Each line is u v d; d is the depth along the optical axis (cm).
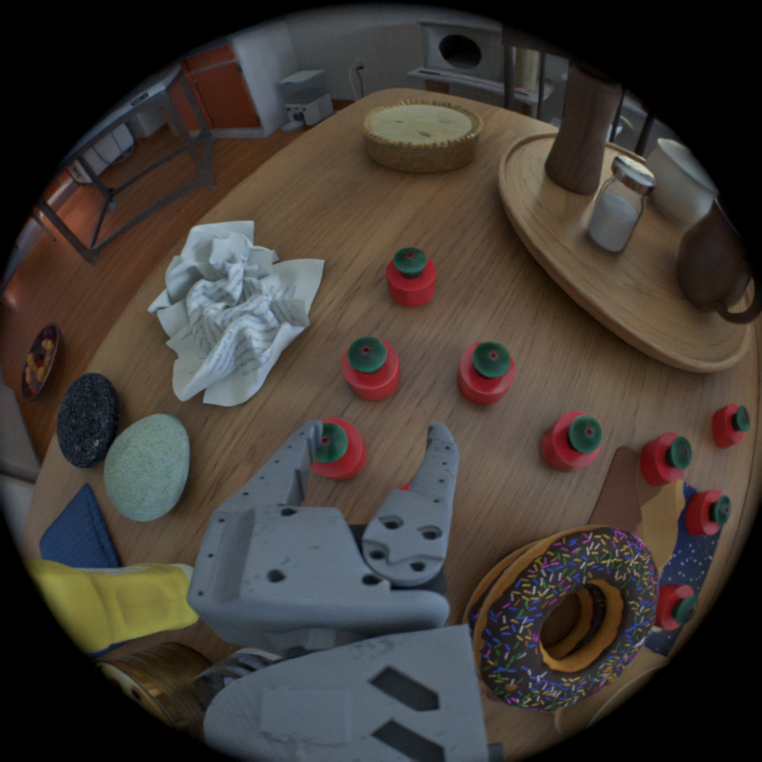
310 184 31.5
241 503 10.3
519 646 11.4
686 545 16.5
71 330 133.0
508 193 23.9
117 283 137.3
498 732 14.0
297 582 6.9
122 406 25.1
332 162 32.6
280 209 30.5
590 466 20.0
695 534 16.1
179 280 25.4
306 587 6.8
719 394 19.9
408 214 28.4
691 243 16.6
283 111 161.2
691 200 18.2
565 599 17.2
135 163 196.6
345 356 22.0
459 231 27.2
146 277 134.3
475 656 12.6
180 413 24.2
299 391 23.8
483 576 18.6
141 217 140.1
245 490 11.1
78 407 20.8
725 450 18.3
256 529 8.1
